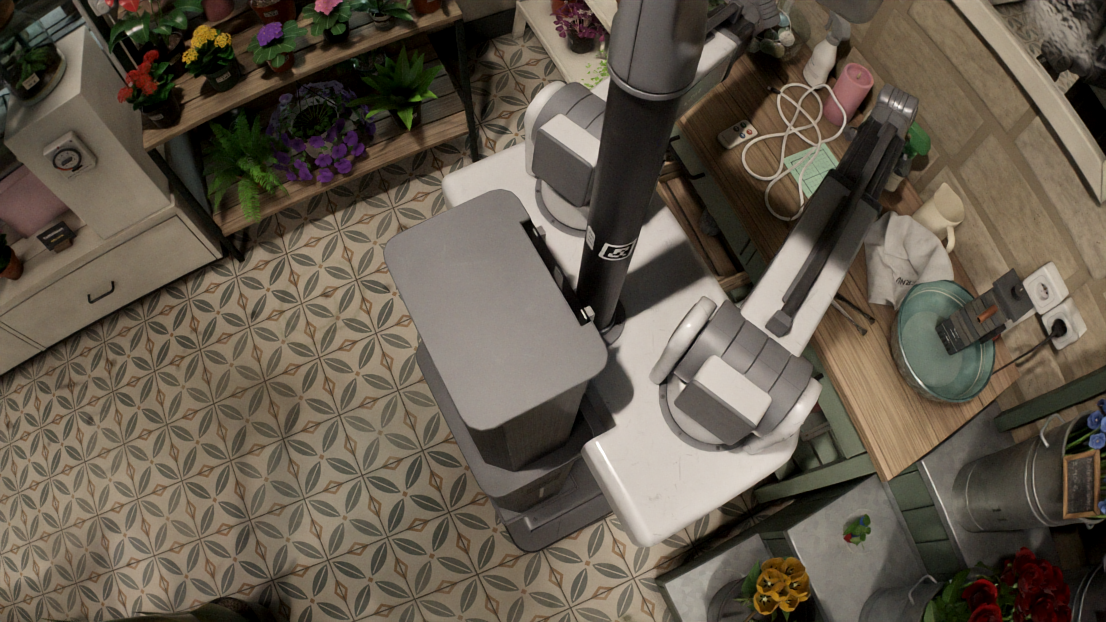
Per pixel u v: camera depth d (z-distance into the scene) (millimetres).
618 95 423
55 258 1606
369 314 2037
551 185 827
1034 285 1028
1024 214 1036
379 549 1779
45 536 1710
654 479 796
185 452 1857
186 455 1853
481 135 2284
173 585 1697
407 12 1491
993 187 1098
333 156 1878
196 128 2118
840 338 1185
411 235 666
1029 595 836
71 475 1800
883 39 1228
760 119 1366
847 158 806
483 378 614
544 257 700
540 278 651
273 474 1847
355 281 2077
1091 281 908
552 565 1776
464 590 1744
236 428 1893
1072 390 968
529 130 830
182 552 1739
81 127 1242
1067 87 793
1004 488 985
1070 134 816
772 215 1278
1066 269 966
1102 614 727
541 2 2277
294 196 1962
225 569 1730
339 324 2024
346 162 1928
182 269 1966
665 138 462
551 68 2404
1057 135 877
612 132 463
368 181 2212
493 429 649
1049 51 797
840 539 1375
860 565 1350
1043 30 788
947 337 1140
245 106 2098
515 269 654
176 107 1432
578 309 667
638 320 871
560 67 2143
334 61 1521
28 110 1146
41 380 1917
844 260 731
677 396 720
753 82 1406
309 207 2174
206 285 2064
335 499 1828
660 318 873
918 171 1311
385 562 1766
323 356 1985
